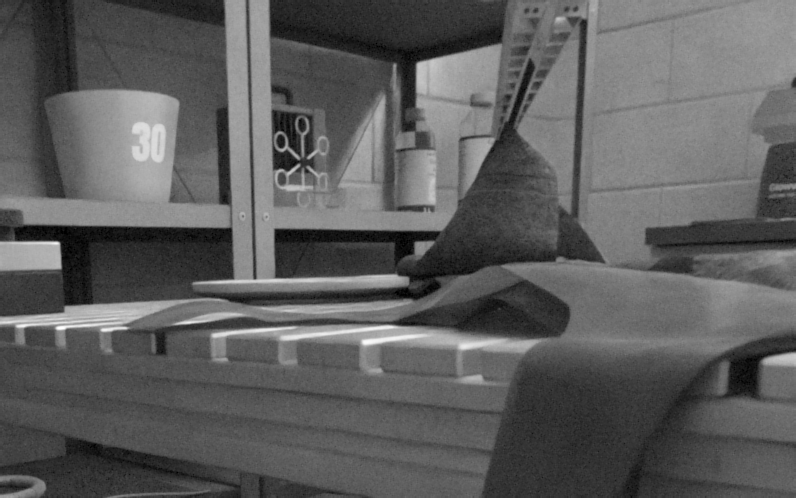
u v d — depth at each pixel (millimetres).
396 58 1969
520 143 786
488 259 777
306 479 404
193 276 1701
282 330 429
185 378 437
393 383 347
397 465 367
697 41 2196
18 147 1423
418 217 1401
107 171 1095
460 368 325
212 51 1656
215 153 1695
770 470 265
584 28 1695
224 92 1689
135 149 1093
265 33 1133
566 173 2494
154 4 1528
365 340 358
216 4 1587
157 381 470
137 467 1422
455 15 1700
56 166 1449
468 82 2199
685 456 282
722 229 1657
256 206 1164
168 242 1619
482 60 2225
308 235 1860
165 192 1149
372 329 430
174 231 1272
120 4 1484
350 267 2000
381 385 351
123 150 1088
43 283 691
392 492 369
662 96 2276
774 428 253
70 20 1430
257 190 1161
